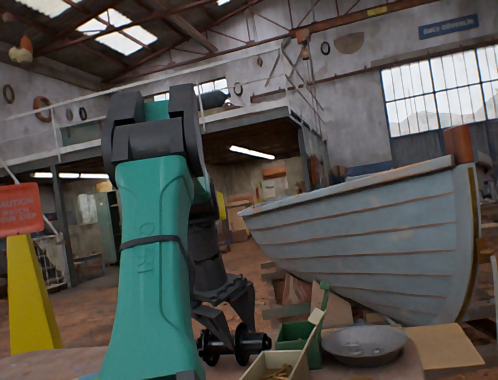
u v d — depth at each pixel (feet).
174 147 1.280
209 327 2.339
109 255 33.331
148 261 1.059
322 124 39.192
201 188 1.982
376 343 2.347
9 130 32.699
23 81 34.794
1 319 18.360
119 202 32.864
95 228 35.191
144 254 1.072
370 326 2.415
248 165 41.216
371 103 38.958
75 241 35.345
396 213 4.575
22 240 6.975
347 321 7.793
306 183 25.085
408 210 4.424
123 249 1.098
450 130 3.899
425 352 2.812
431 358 2.704
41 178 30.510
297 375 1.846
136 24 32.556
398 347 2.050
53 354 3.145
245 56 21.380
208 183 2.096
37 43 35.626
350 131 39.582
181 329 0.959
